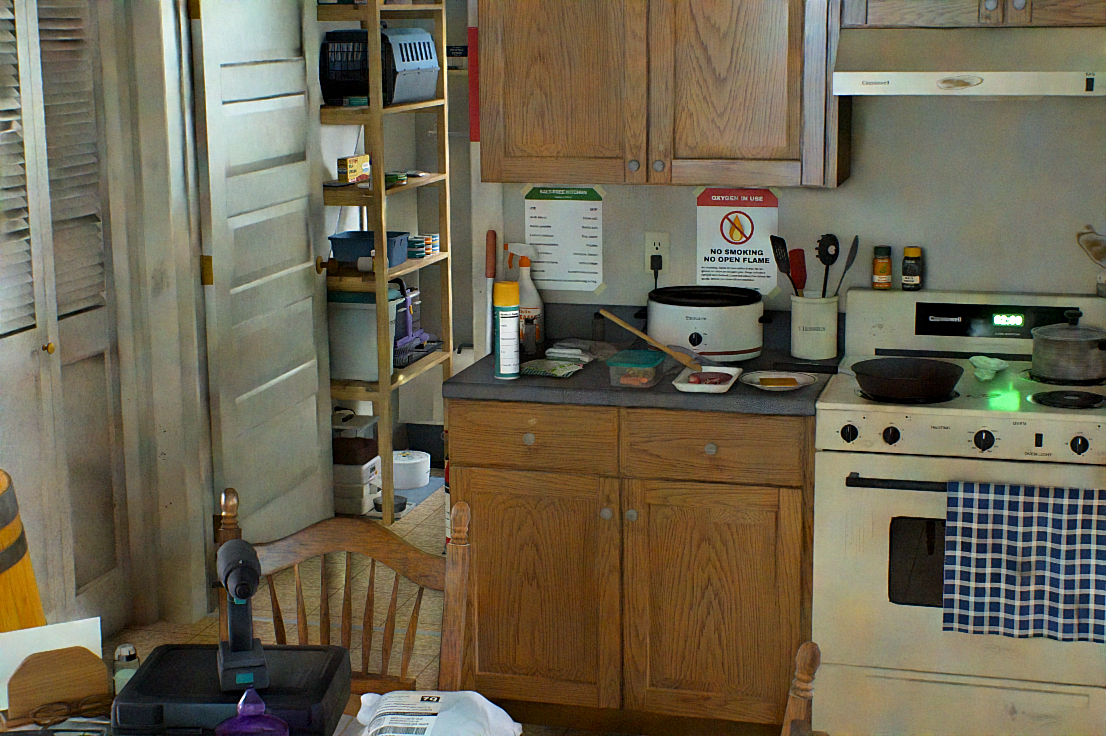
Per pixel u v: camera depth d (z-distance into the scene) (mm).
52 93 4879
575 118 4516
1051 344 4327
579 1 4457
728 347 4558
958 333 4609
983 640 4150
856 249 4605
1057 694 4115
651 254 4855
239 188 5538
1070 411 4033
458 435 4438
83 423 5121
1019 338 4572
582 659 4467
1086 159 4520
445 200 6900
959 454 4090
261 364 5757
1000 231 4609
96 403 5187
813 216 4727
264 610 5558
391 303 6432
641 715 4571
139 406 5325
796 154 4396
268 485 5849
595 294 4924
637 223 4855
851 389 4284
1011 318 4566
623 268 4889
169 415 5321
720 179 4449
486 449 4426
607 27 4451
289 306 5975
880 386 4143
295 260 6002
